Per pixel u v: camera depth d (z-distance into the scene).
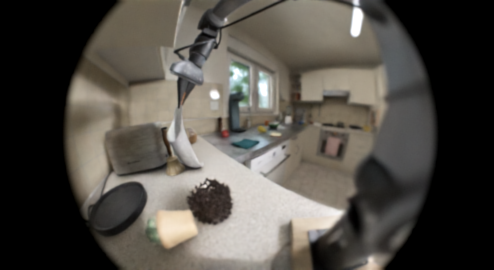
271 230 0.112
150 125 0.224
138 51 0.142
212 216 0.125
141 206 0.090
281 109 1.889
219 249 0.076
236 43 0.893
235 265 0.055
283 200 0.178
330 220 0.092
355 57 0.795
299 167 1.744
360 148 0.986
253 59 1.178
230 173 0.290
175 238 0.058
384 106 0.561
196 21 0.467
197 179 0.245
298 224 0.105
